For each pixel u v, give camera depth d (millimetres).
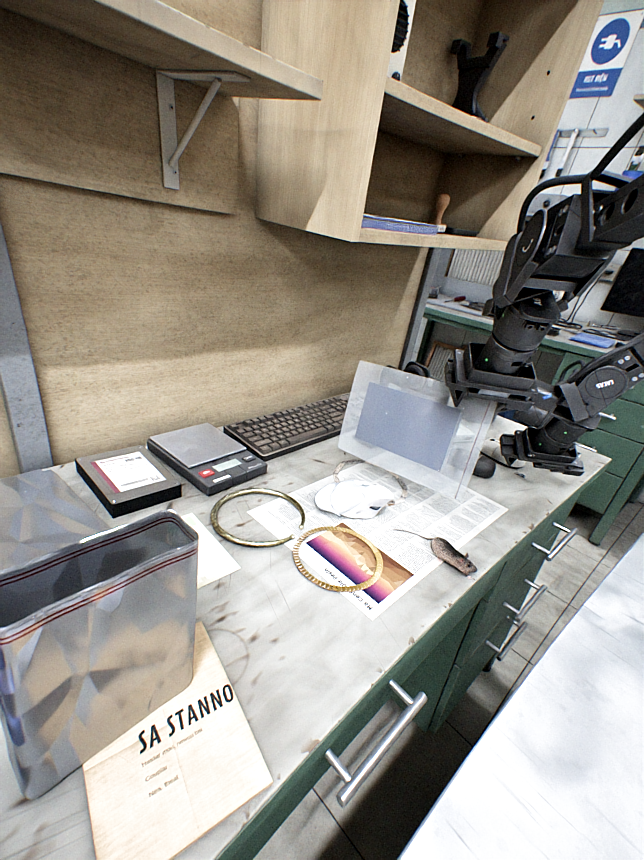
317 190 717
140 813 372
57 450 763
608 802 405
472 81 965
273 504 738
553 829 380
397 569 647
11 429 699
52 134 584
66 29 537
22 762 347
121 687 385
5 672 301
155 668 406
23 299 643
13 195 595
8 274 608
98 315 714
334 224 709
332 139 677
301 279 969
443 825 367
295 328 1018
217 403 951
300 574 609
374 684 494
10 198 594
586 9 903
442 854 353
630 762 437
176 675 432
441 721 1096
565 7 922
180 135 680
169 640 402
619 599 622
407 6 695
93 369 744
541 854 365
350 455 930
